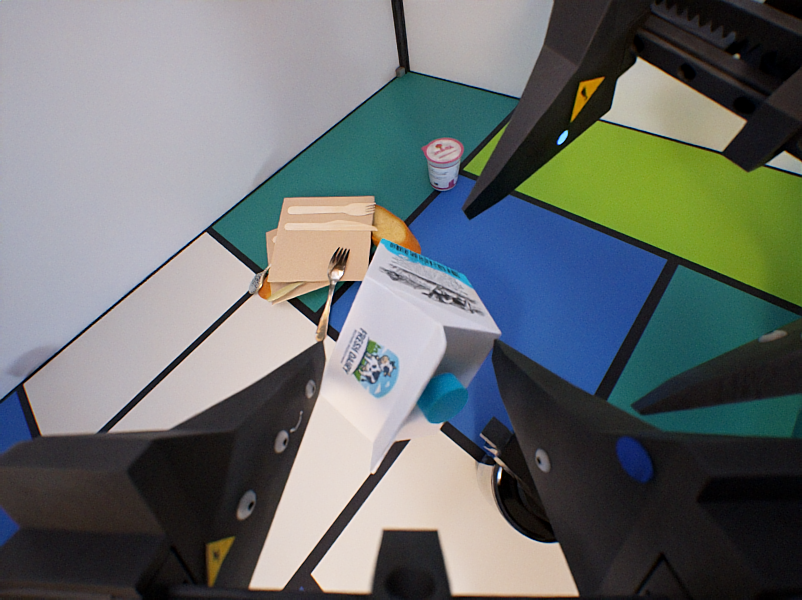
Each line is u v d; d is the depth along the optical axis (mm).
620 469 60
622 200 504
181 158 536
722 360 87
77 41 380
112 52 408
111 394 479
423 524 337
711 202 475
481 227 522
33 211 428
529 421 94
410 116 712
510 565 308
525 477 154
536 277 461
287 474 96
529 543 314
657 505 52
